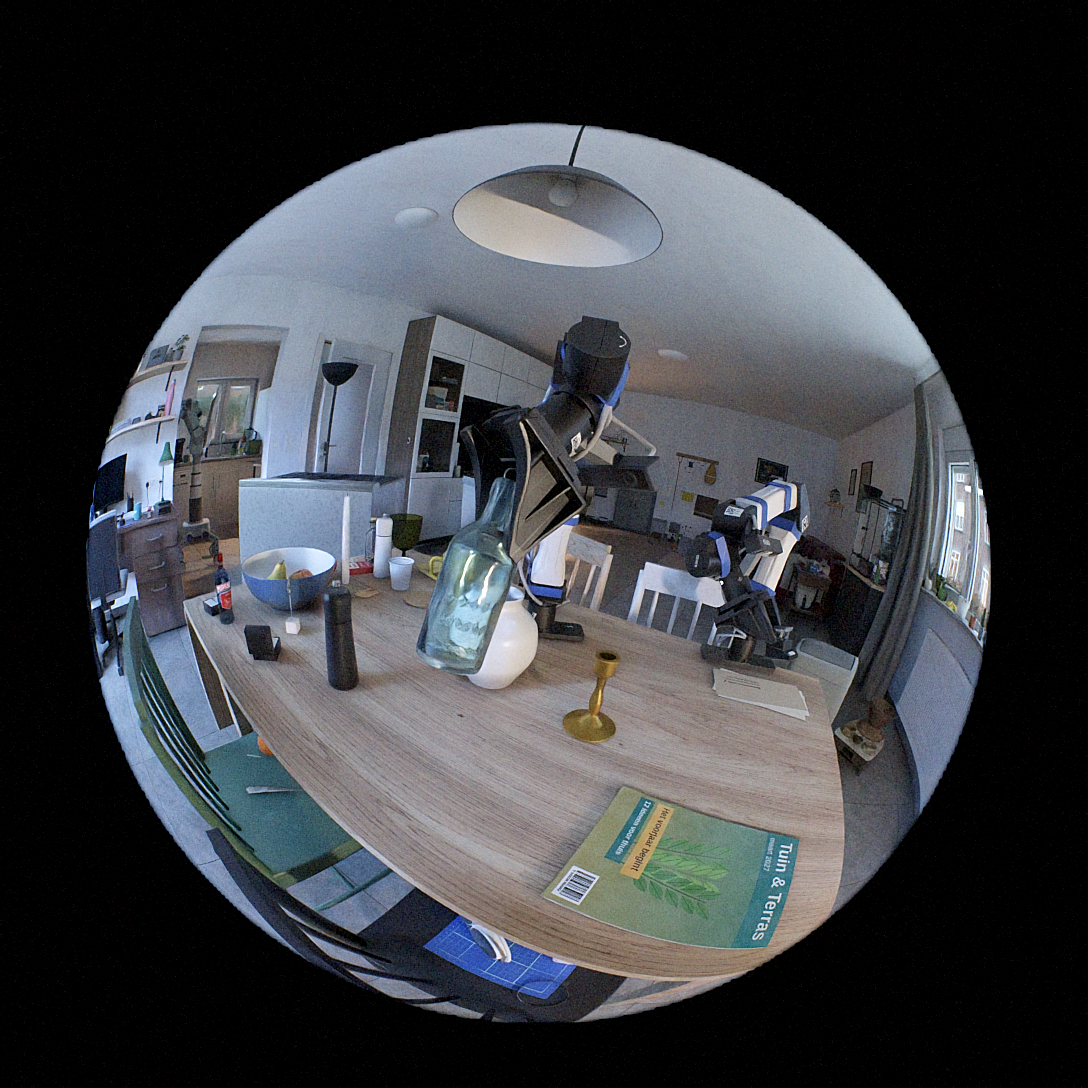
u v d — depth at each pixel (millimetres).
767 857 312
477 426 4570
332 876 729
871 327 1238
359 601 892
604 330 305
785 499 699
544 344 4453
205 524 2510
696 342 3186
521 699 639
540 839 367
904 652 1869
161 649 1355
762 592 621
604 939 232
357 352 2796
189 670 1338
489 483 384
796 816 377
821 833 327
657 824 392
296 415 2612
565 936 237
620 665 795
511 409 328
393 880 799
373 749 458
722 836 363
